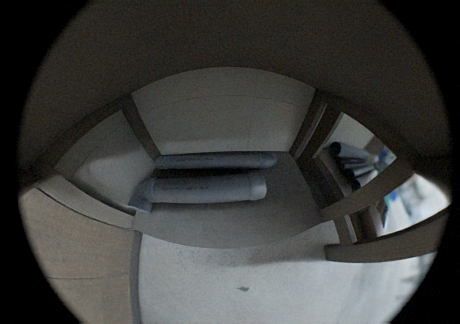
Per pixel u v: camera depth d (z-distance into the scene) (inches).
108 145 5.67
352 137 15.56
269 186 13.92
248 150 19.81
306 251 9.27
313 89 8.94
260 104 12.18
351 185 8.61
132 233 7.51
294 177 15.10
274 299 4.21
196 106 11.70
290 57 2.67
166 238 7.78
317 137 13.76
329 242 9.02
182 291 4.72
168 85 8.18
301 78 6.54
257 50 2.81
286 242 11.16
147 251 7.85
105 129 4.71
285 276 6.96
